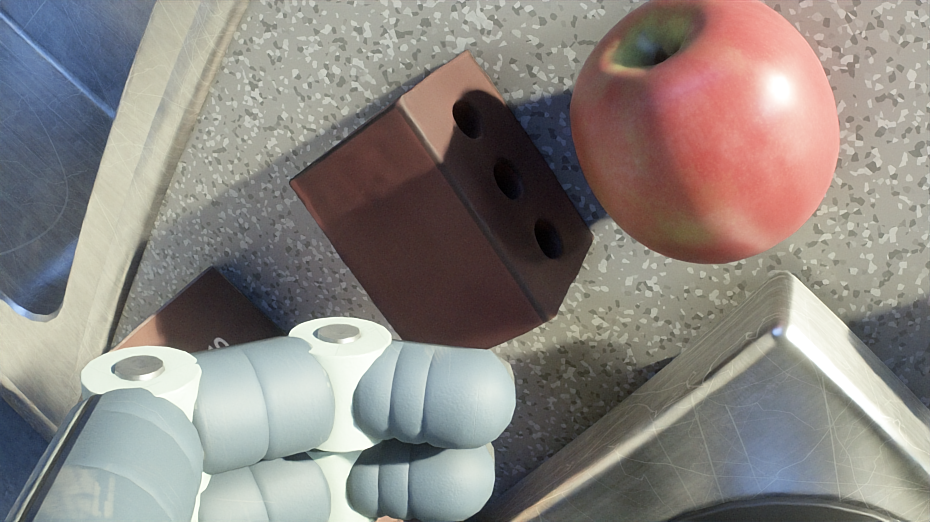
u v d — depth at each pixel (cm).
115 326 39.7
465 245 22.3
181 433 6.9
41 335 43.5
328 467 9.3
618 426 26.3
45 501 5.2
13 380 48.2
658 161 17.1
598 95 18.2
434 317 24.1
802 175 17.1
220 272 34.3
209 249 34.0
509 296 22.6
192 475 6.7
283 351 8.3
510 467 33.6
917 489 21.3
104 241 36.4
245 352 8.2
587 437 28.4
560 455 29.7
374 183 22.5
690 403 23.0
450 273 23.0
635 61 18.8
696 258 19.2
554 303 23.1
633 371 28.7
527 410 31.6
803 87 16.5
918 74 19.7
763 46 16.4
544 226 24.7
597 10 22.7
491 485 9.5
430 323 24.3
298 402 8.0
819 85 17.0
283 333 34.4
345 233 23.8
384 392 8.4
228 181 31.5
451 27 24.7
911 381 24.5
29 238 46.7
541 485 28.9
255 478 8.8
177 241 34.5
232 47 28.2
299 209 30.8
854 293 23.9
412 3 24.8
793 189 17.2
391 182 22.2
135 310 38.4
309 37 26.8
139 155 32.5
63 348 43.0
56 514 5.0
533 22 23.6
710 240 18.2
